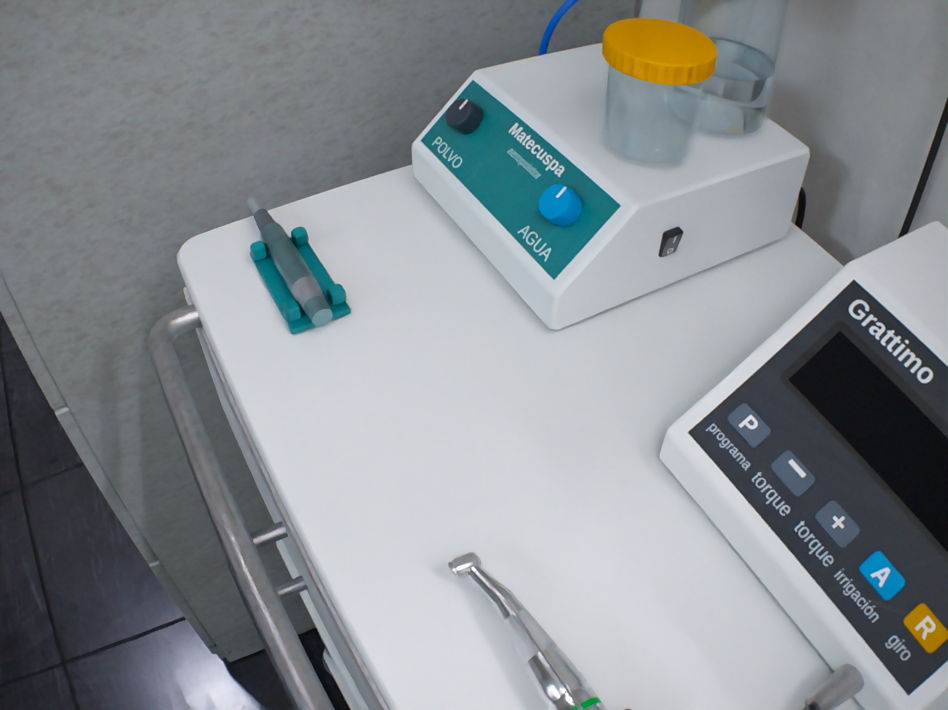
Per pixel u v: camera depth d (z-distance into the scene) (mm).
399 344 472
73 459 1444
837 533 327
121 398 725
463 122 510
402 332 478
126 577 1276
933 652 284
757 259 525
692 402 441
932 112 477
